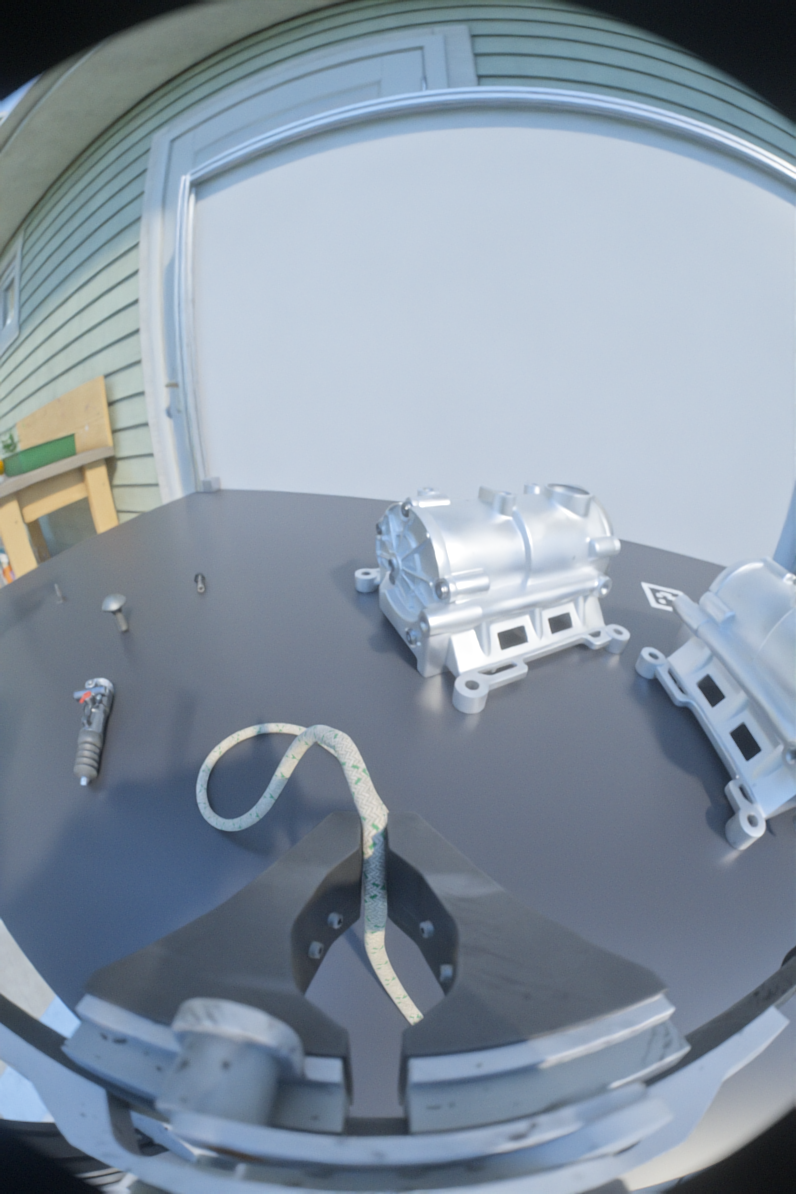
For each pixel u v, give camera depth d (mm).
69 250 720
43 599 449
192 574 503
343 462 791
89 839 177
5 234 614
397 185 419
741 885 135
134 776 227
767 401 382
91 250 711
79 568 541
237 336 704
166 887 163
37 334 1016
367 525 660
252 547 582
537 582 324
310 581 480
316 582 478
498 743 266
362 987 129
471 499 349
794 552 477
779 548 493
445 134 317
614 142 215
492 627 326
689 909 136
